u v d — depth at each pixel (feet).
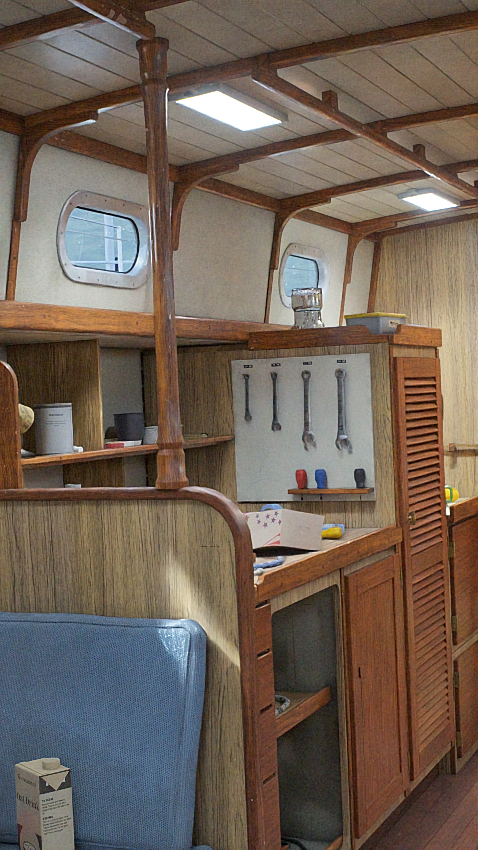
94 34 7.225
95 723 7.305
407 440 12.345
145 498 7.545
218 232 11.798
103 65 7.821
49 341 10.781
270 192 12.503
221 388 12.689
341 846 10.554
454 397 15.682
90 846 7.192
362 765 10.761
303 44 7.836
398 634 11.817
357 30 7.637
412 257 15.821
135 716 7.216
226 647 7.407
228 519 7.328
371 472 12.066
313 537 10.482
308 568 9.701
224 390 12.676
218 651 7.429
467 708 14.112
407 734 12.109
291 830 10.842
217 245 11.814
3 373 8.030
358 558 10.792
